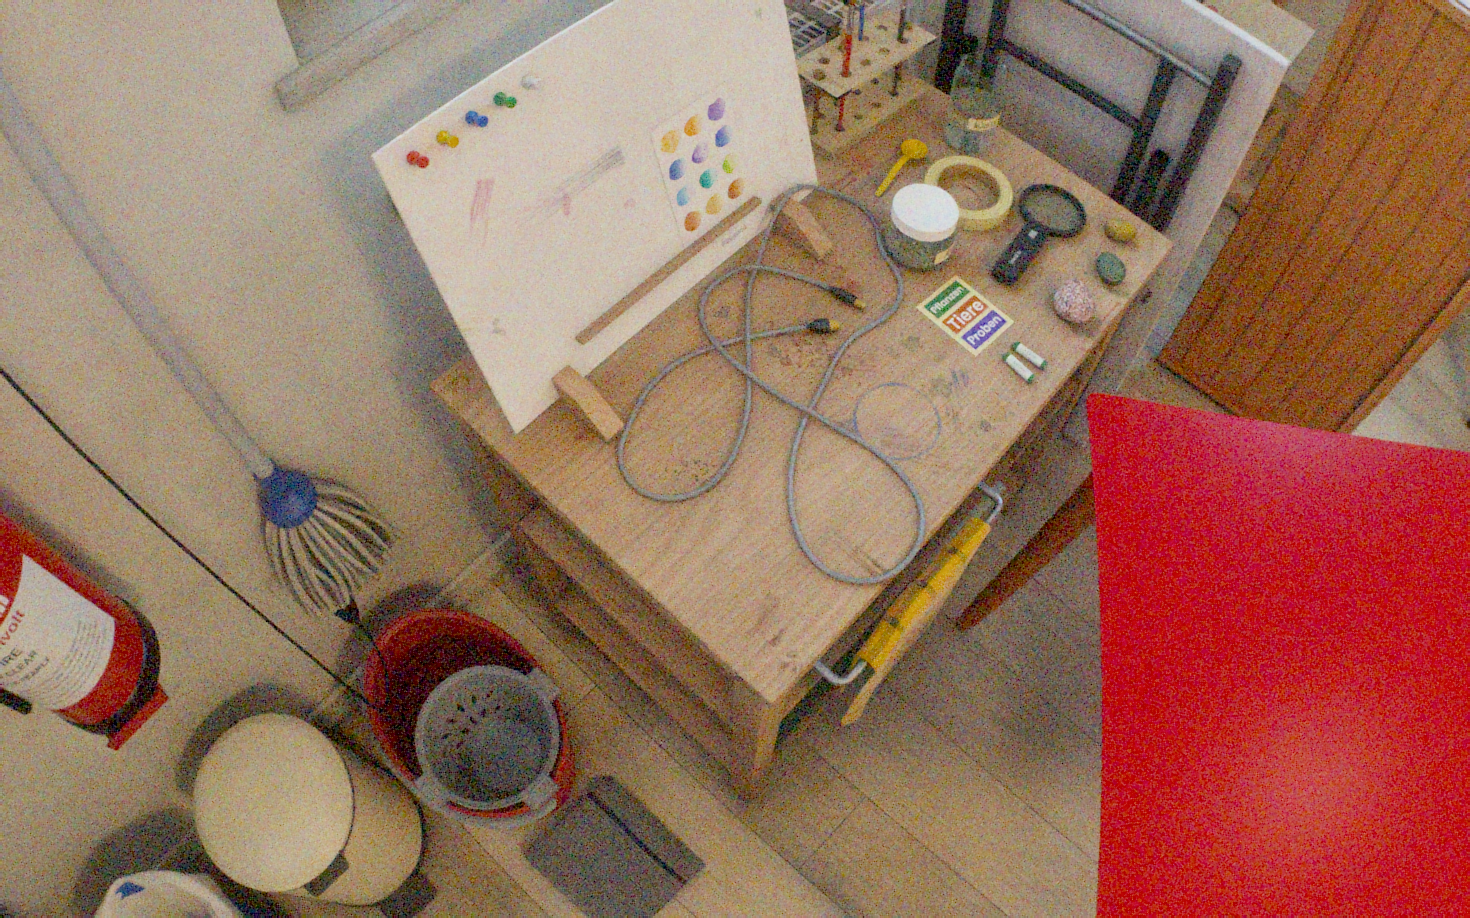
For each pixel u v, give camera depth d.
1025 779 1.512
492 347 0.875
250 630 1.228
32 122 0.568
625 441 0.959
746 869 1.456
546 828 1.487
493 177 0.782
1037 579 1.675
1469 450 1.790
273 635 1.280
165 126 0.678
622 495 0.933
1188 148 1.061
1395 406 1.844
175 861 1.387
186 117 0.690
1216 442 0.983
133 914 1.115
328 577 1.163
